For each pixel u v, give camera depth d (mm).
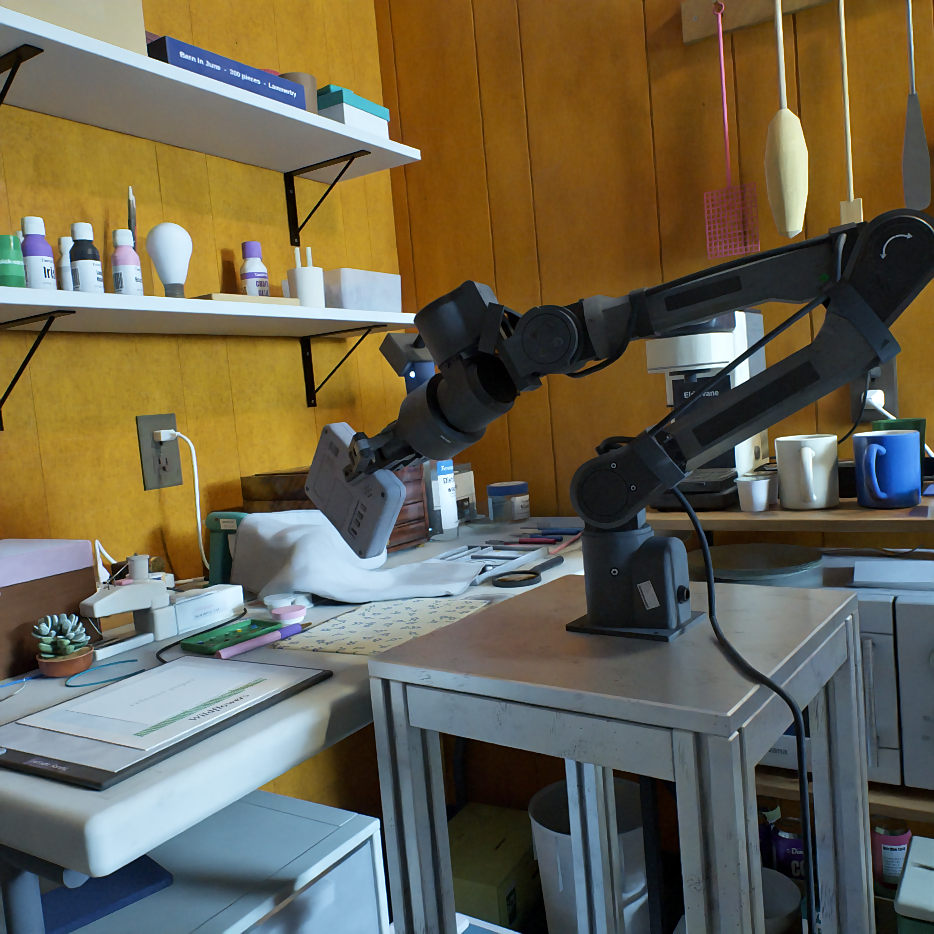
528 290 1702
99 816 553
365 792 1712
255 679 784
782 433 1474
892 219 623
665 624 715
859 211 1334
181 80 1113
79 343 1218
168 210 1355
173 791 594
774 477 1221
